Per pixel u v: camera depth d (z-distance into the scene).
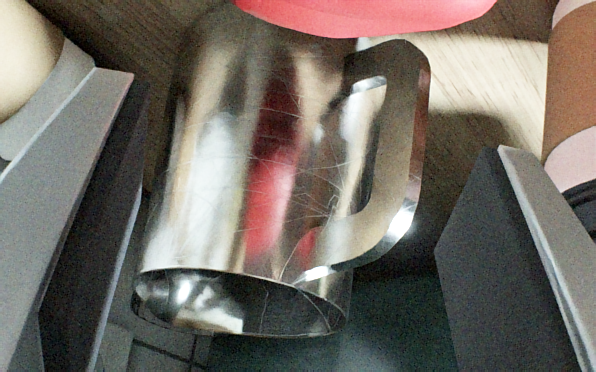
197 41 0.264
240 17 0.257
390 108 0.220
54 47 0.266
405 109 0.213
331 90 0.248
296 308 0.287
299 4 0.169
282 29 0.251
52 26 0.273
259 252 0.216
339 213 0.240
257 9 0.177
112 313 0.409
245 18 0.256
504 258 0.060
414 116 0.208
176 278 0.284
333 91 0.249
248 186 0.225
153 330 0.435
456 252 0.072
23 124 0.264
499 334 0.058
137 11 0.278
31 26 0.257
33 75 0.257
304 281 0.219
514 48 0.268
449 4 0.160
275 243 0.219
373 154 0.269
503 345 0.057
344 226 0.214
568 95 0.202
